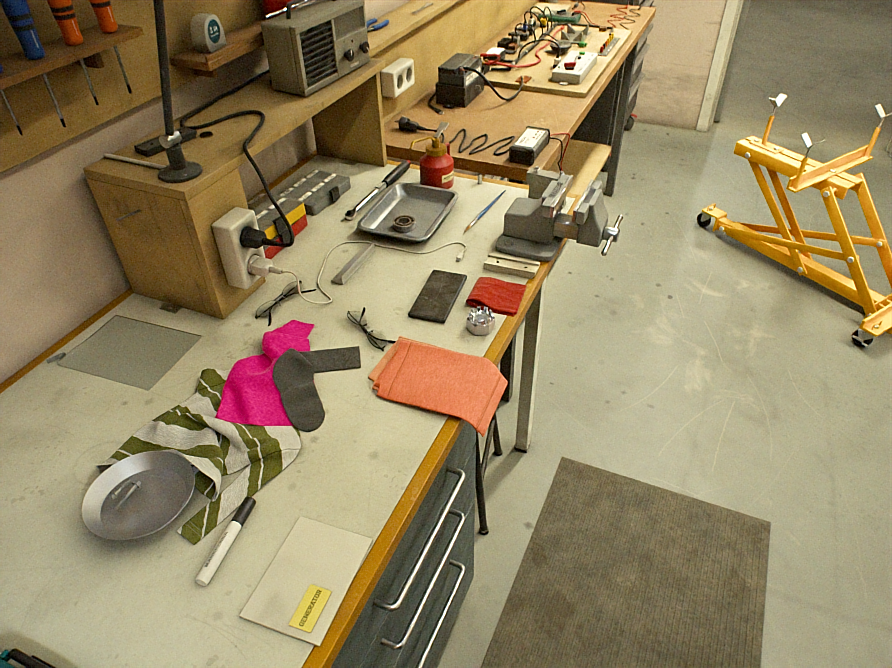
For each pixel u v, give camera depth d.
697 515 1.925
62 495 0.936
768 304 2.690
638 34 2.584
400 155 1.827
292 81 1.355
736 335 2.546
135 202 1.131
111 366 1.143
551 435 2.176
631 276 2.861
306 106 1.333
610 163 3.301
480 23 2.414
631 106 3.817
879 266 2.881
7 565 0.853
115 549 0.867
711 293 2.755
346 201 1.580
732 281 2.818
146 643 0.771
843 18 5.792
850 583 1.758
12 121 1.009
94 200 1.199
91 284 1.239
